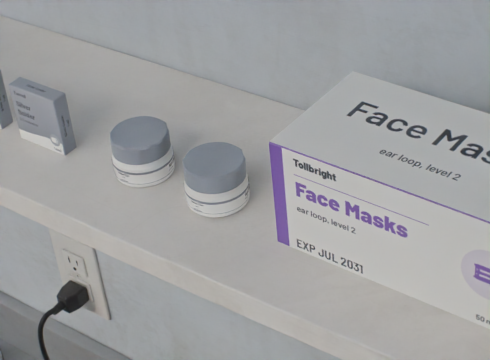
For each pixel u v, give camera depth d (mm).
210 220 768
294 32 836
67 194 807
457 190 637
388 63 796
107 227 772
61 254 1232
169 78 929
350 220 685
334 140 689
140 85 924
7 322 1387
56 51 985
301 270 718
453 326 664
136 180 799
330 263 721
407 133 688
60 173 830
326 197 687
